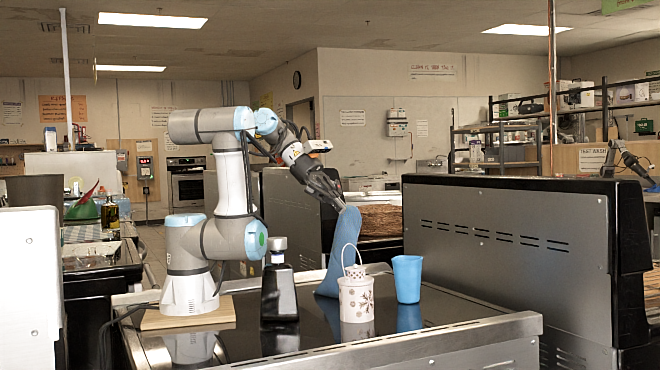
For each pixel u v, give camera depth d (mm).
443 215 1546
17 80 10717
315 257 2272
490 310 1247
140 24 6976
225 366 935
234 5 6239
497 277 1361
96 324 1912
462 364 1089
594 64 10202
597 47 9806
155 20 6803
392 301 1350
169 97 11751
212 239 1232
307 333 1131
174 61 9606
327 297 1410
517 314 1167
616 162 4789
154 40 7887
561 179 1171
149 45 8218
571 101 5372
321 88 8822
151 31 7335
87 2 5924
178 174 11048
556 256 1189
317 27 7434
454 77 9726
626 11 7142
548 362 1226
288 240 2561
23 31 7102
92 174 5561
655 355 1105
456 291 1513
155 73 10854
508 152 5514
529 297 1268
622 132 9751
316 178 1437
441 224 1558
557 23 7759
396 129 9206
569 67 10670
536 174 5632
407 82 9388
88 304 1901
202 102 12006
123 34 7452
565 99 5475
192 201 11161
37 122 10860
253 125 1240
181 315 1238
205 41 8067
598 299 1100
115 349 1366
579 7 6911
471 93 9868
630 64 9548
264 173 2836
